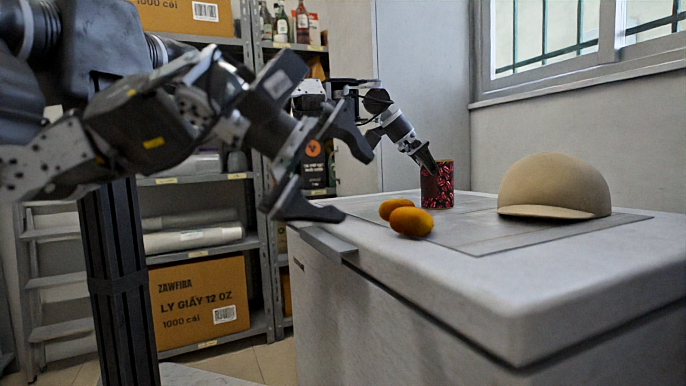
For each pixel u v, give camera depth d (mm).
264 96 296
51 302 1730
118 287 535
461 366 350
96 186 414
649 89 797
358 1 1173
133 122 341
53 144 341
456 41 1254
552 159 597
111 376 559
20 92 379
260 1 1871
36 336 1567
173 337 1621
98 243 529
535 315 288
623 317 344
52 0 460
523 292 310
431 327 391
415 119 1209
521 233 506
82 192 410
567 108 973
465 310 331
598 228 512
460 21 1254
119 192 539
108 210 523
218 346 1806
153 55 579
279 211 346
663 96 775
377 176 1167
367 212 753
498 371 305
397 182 1200
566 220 575
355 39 1219
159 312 1587
